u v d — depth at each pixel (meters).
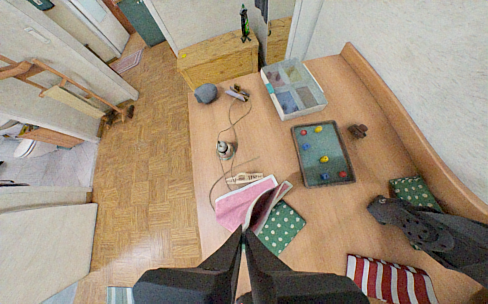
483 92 0.185
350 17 0.349
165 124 1.600
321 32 0.493
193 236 1.130
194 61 1.185
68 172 1.768
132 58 2.395
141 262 1.132
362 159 0.301
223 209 0.324
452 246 0.134
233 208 0.313
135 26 1.907
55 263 0.976
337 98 0.363
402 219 0.182
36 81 1.157
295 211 0.297
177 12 1.021
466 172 0.211
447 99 0.212
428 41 0.218
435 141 0.240
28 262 0.872
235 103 0.423
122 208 1.357
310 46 0.597
